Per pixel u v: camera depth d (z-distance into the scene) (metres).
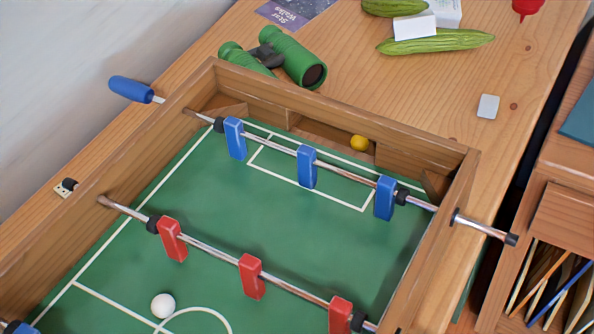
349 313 0.632
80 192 0.726
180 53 1.101
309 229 0.783
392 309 0.617
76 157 0.923
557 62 1.032
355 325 0.628
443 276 0.775
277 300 0.719
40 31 0.815
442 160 0.777
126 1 0.935
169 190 0.830
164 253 0.765
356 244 0.766
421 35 0.984
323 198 0.814
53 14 0.824
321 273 0.740
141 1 0.964
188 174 0.848
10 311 0.688
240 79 0.866
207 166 0.857
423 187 0.818
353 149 0.871
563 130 0.990
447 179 0.791
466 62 1.040
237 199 0.817
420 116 0.960
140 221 0.729
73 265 0.756
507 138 0.924
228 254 0.692
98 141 0.943
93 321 0.709
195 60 1.063
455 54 1.054
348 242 0.768
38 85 0.842
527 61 1.036
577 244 1.048
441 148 0.763
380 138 0.806
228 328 0.698
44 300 0.728
